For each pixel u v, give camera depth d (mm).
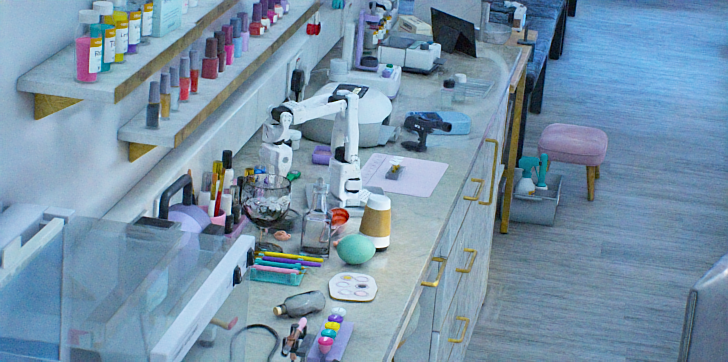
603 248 6192
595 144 6681
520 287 5768
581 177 6955
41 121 2680
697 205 6741
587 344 5361
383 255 3436
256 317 3091
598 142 6717
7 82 2514
